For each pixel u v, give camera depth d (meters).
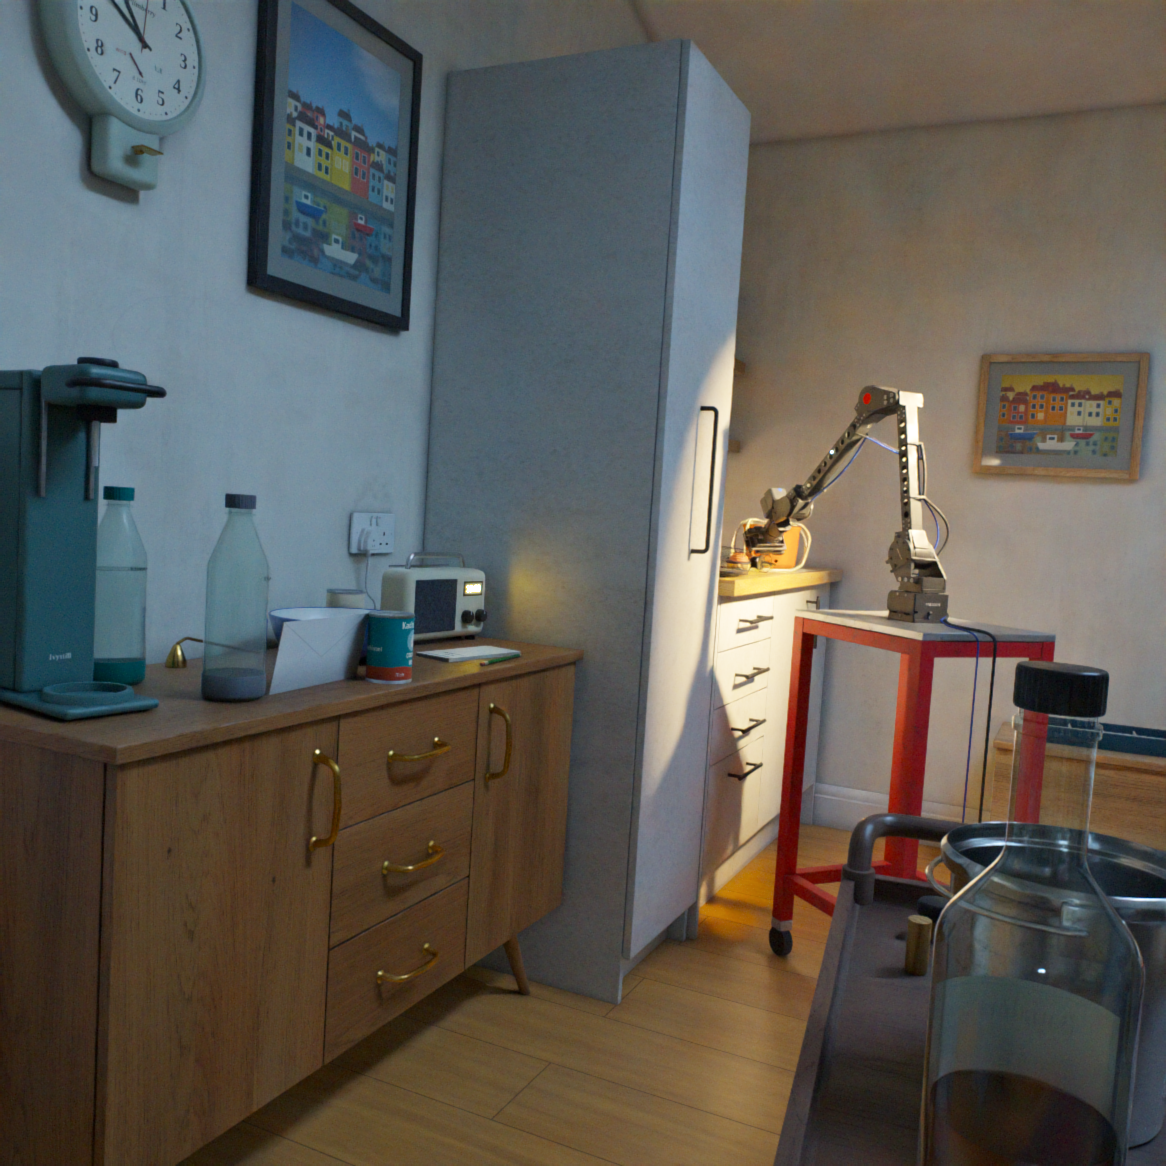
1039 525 3.412
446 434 2.416
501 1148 1.742
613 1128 1.819
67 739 1.215
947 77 3.280
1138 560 3.292
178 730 1.277
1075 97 3.263
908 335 3.569
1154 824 2.936
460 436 2.400
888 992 0.788
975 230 3.466
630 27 3.213
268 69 1.860
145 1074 1.274
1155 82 3.143
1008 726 3.342
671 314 2.170
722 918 2.809
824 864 3.311
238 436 1.903
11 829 1.279
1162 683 3.275
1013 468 3.418
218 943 1.366
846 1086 0.651
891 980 0.809
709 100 2.253
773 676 3.117
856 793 3.688
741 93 3.527
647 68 2.173
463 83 2.364
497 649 2.126
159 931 1.274
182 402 1.782
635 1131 1.814
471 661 1.988
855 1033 0.720
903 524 2.451
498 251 2.340
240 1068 1.423
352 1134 1.756
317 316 2.064
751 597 2.846
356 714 1.586
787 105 3.543
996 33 3.070
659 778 2.328
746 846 3.249
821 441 3.709
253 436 1.937
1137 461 3.263
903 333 3.576
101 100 1.539
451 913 1.881
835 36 3.197
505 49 2.593
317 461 2.100
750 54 3.339
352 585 2.233
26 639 1.355
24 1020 1.280
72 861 1.233
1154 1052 0.600
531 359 2.313
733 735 2.805
